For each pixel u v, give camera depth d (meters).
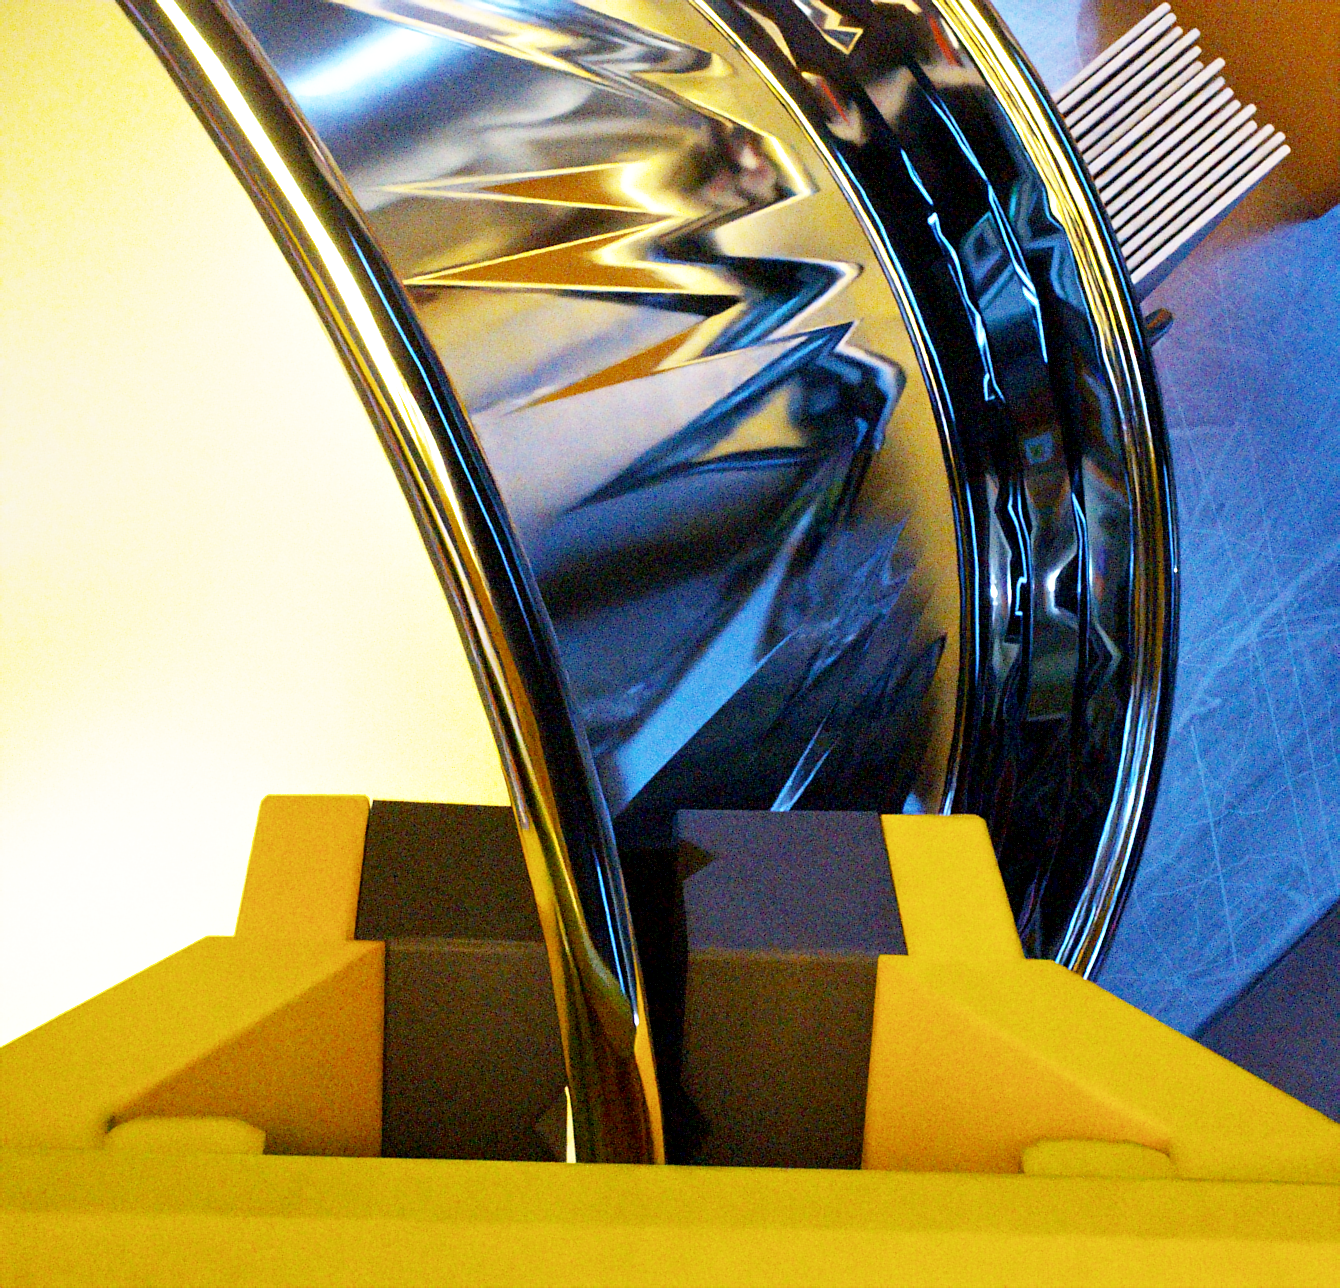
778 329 0.247
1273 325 0.719
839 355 0.277
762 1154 0.143
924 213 0.338
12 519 0.362
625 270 0.195
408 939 0.139
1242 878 0.689
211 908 0.365
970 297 0.339
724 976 0.140
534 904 0.143
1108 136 0.584
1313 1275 0.102
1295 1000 1.660
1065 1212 0.105
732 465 0.204
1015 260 0.346
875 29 0.344
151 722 0.363
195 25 0.126
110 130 0.355
